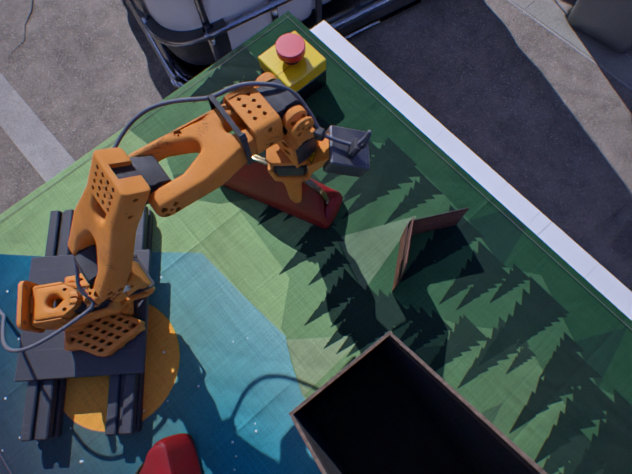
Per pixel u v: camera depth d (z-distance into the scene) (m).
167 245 0.603
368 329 0.562
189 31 1.356
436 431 0.521
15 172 1.601
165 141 0.385
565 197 1.516
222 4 1.328
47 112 1.675
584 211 1.499
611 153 1.562
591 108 1.619
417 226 0.564
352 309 0.570
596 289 0.570
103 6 1.824
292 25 0.712
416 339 0.557
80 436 0.532
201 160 0.380
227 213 0.615
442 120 1.620
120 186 0.341
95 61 1.741
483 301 0.569
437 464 0.510
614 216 1.491
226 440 0.527
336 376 0.402
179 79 1.571
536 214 0.606
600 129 1.592
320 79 0.654
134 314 0.539
